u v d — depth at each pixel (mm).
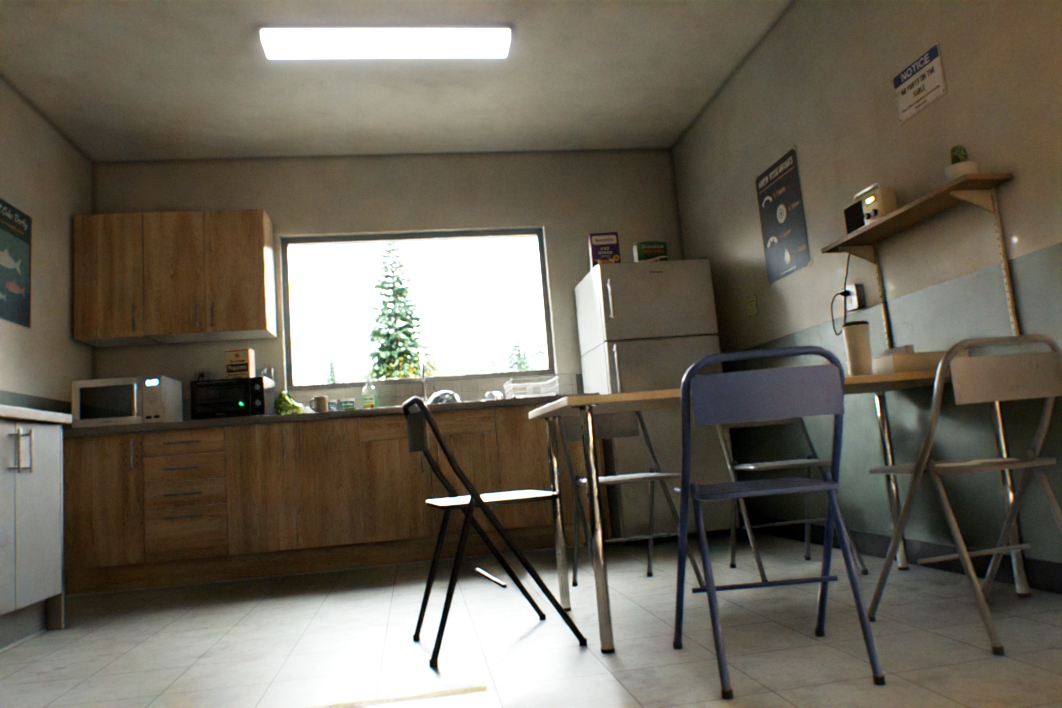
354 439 4383
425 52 3849
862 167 3283
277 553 4295
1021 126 2419
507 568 2650
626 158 5506
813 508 3870
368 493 4352
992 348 2605
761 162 4199
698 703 1695
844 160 3413
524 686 1926
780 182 3997
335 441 4366
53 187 4360
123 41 3621
